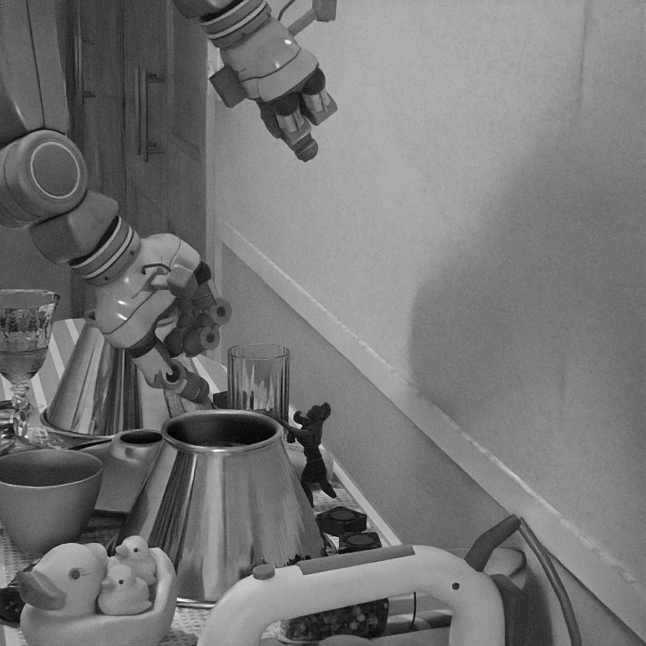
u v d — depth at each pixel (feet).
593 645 3.547
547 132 3.684
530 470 3.883
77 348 5.300
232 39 4.170
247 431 4.249
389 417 5.075
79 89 13.840
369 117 5.158
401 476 4.971
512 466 4.004
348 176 5.448
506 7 3.908
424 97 4.580
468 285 4.274
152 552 3.660
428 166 4.571
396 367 4.978
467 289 4.283
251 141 7.053
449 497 4.509
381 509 5.215
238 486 3.925
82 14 14.722
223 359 7.972
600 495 3.476
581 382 3.552
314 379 6.064
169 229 9.755
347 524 4.342
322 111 4.307
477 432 4.254
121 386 5.169
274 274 6.595
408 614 3.630
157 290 4.102
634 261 3.257
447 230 4.428
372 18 5.074
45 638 3.416
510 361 3.986
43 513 4.088
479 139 4.139
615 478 3.395
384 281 5.069
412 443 4.840
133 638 3.468
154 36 9.973
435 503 4.640
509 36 3.896
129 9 11.150
